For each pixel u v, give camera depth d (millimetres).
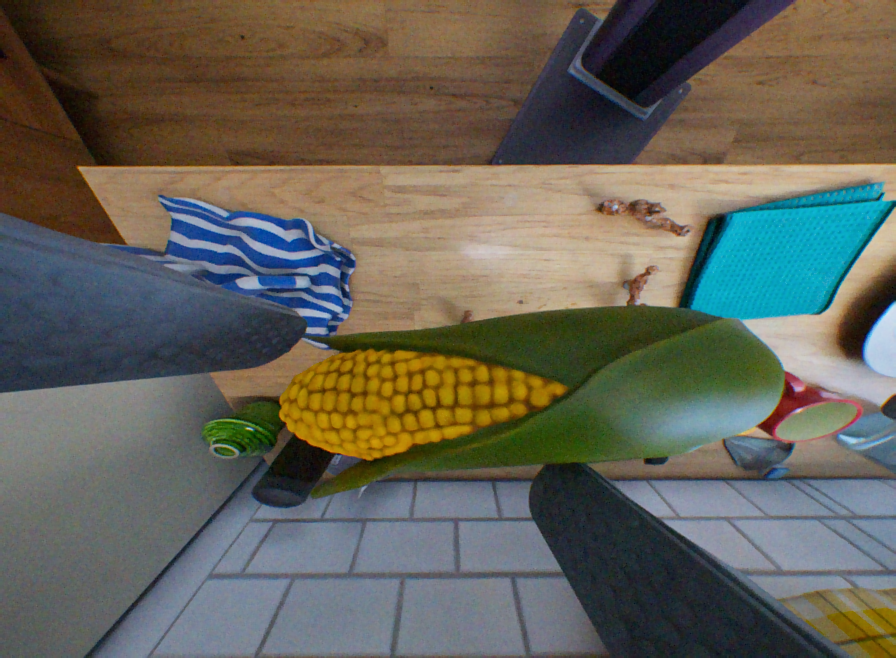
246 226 222
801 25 740
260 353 66
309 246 239
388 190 223
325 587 312
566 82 636
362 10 722
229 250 235
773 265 250
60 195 704
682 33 464
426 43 757
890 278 267
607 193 225
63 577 238
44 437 227
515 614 288
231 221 222
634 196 226
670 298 278
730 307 273
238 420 289
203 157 901
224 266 241
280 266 242
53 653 231
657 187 222
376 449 55
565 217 235
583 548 50
